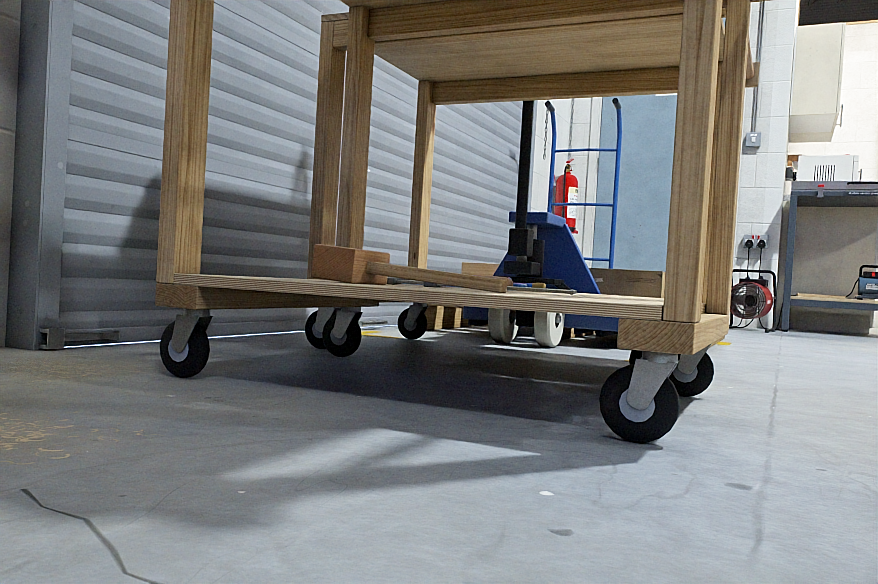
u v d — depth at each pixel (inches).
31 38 60.41
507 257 100.53
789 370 81.30
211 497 24.72
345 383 52.03
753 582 20.19
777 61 187.85
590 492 28.03
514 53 78.47
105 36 65.41
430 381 55.58
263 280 45.28
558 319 91.79
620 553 21.76
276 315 89.11
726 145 54.18
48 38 59.64
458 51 78.91
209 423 36.25
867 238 193.06
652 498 27.74
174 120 48.34
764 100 189.00
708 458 35.10
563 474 30.46
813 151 258.41
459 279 47.76
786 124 186.85
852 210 194.52
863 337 172.98
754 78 76.56
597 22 61.09
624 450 35.72
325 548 20.76
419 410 43.16
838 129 255.32
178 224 48.42
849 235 194.75
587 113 207.78
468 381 56.83
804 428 44.98
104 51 65.55
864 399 60.43
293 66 90.06
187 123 48.60
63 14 60.71
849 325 194.57
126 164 67.79
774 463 34.91
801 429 44.57
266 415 39.04
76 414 36.58
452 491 27.06
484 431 38.23
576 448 35.52
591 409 47.18
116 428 34.04
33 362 53.42
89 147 64.34
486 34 65.43
